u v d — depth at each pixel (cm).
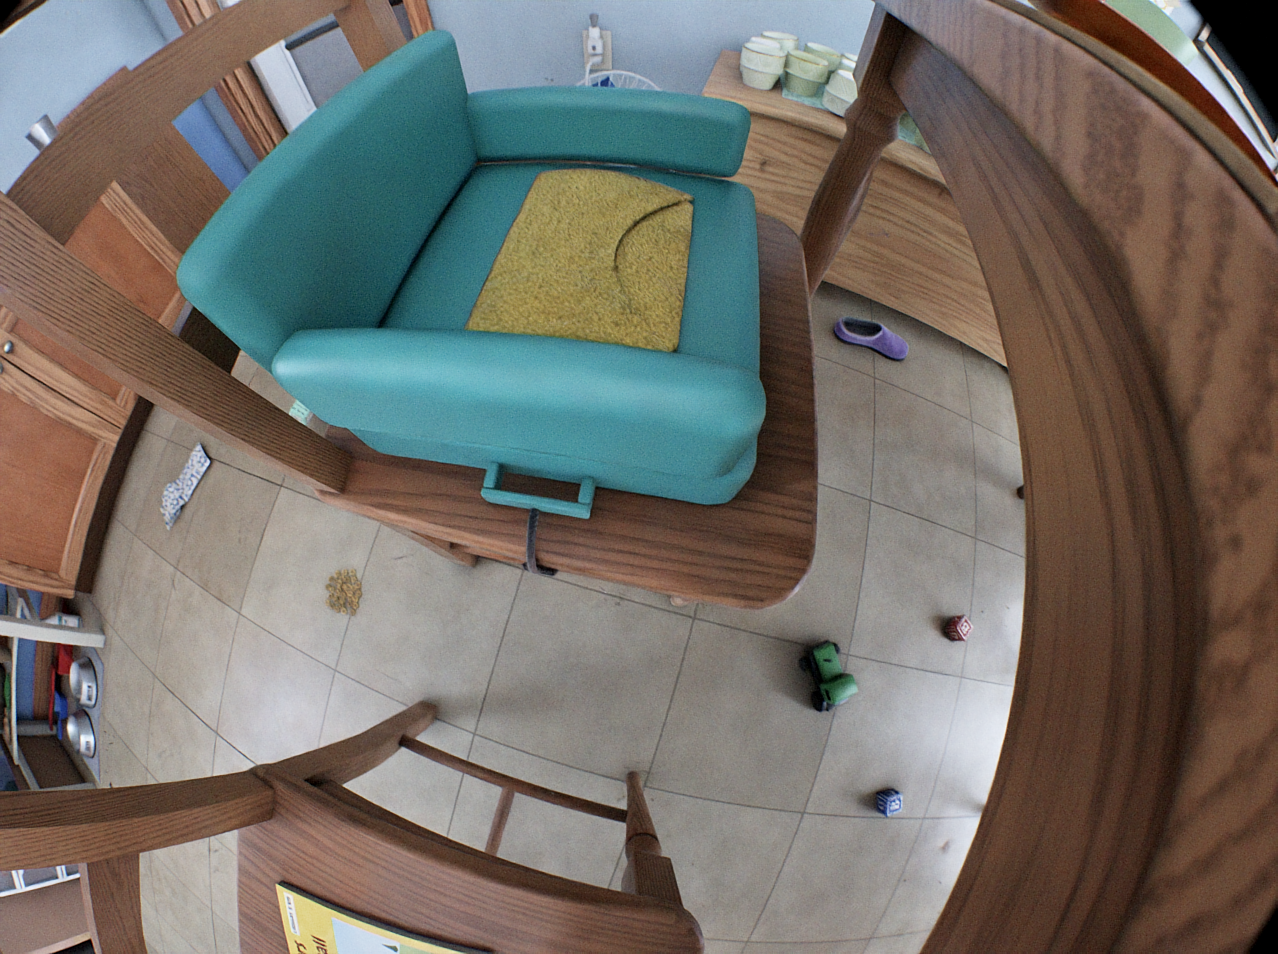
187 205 81.8
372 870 23.2
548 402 16.8
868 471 77.9
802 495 30.2
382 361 16.7
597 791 64.4
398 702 68.6
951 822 57.7
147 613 72.6
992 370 84.9
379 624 72.3
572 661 70.4
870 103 24.1
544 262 25.8
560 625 72.0
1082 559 7.2
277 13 9.8
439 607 73.1
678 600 63.7
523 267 25.8
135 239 57.2
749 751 65.4
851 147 30.1
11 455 37.5
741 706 67.5
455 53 19.6
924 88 14.9
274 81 75.1
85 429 61.8
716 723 67.0
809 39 48.9
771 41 45.2
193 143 73.1
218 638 71.3
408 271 27.6
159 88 6.9
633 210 27.2
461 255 27.6
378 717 67.8
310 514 78.2
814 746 64.9
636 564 29.2
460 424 19.8
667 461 20.0
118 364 11.4
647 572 29.0
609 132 26.5
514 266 26.0
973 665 66.6
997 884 5.7
